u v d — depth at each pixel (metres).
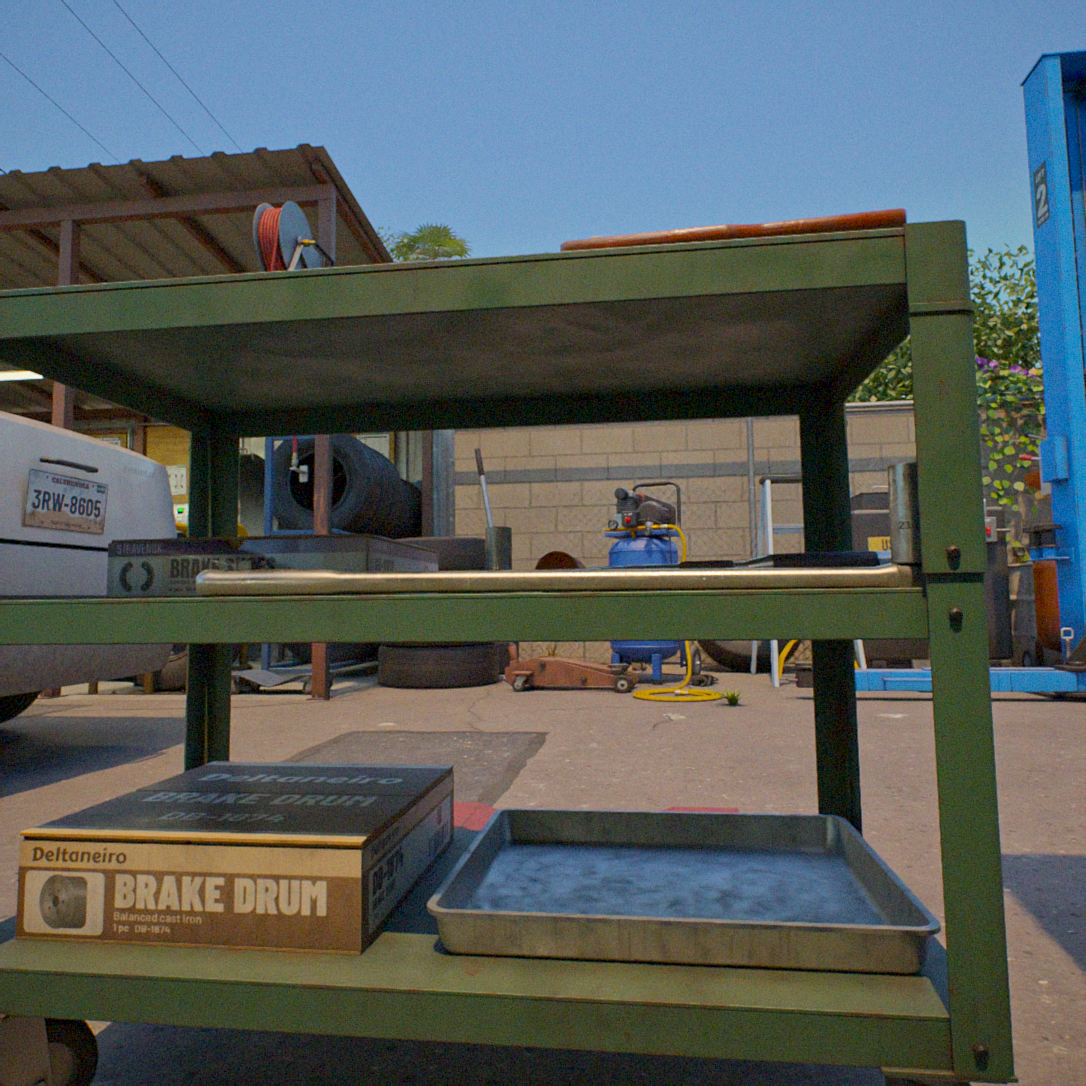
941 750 0.564
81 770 2.264
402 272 0.651
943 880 0.556
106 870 0.694
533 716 3.239
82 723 3.198
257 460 6.807
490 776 2.119
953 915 0.553
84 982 0.635
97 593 2.309
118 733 2.929
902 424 5.769
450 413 1.075
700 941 0.628
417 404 1.080
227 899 0.678
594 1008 0.583
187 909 0.682
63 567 2.176
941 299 0.588
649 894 0.785
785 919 0.719
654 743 2.585
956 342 0.584
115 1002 0.630
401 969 0.633
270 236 3.713
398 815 0.765
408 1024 0.599
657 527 4.444
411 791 0.845
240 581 0.679
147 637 0.654
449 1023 0.595
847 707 0.974
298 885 0.671
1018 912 1.159
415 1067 0.789
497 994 0.592
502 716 3.250
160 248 4.899
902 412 5.776
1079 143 3.999
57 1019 0.705
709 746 2.519
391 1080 0.768
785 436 5.682
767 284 0.611
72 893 0.697
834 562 0.681
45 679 2.121
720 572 0.632
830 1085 0.751
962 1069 0.544
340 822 0.727
